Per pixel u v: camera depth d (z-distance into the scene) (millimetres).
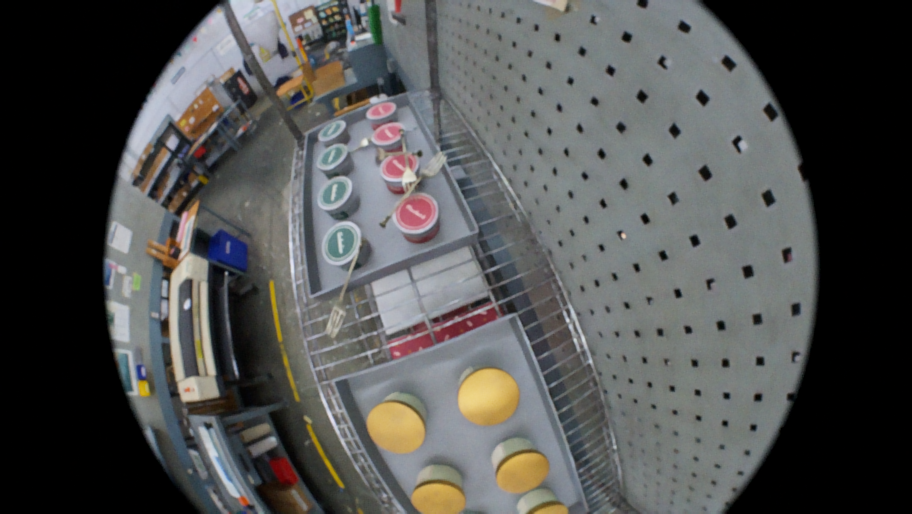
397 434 197
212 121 1474
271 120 2463
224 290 1119
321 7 1525
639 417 189
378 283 712
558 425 223
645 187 131
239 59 1511
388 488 187
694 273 104
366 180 358
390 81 1681
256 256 1696
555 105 183
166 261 600
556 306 377
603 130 145
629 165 137
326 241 277
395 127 345
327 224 332
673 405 129
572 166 210
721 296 79
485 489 219
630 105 104
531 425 253
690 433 94
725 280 74
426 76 537
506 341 289
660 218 127
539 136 239
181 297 634
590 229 225
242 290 1472
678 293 188
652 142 104
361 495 1095
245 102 2587
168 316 1176
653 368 165
